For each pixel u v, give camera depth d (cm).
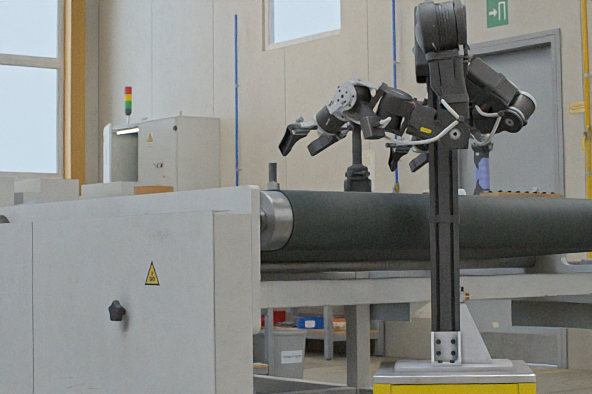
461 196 294.0
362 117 257.1
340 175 968.4
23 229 306.9
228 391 243.6
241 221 247.4
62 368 289.8
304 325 938.4
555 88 801.7
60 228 291.8
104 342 274.8
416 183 902.4
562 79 798.9
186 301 249.8
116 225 271.7
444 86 255.1
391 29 926.7
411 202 281.4
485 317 858.2
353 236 270.3
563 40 798.8
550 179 816.2
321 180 986.1
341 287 290.8
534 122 828.0
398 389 253.0
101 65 1261.1
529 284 328.6
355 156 300.7
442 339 266.8
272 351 602.8
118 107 1232.4
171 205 271.6
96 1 1268.0
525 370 259.7
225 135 1089.1
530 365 820.0
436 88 255.8
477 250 303.5
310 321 936.0
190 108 1132.7
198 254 246.8
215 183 1089.5
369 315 446.4
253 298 248.2
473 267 371.6
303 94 1006.2
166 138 1078.4
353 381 443.2
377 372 261.6
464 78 279.3
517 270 392.8
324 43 987.1
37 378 299.7
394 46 915.8
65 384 288.5
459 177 879.5
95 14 1266.7
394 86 914.3
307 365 850.1
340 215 267.2
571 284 338.7
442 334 266.9
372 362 867.6
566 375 745.3
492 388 250.9
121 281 269.6
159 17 1177.9
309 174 997.9
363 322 444.5
